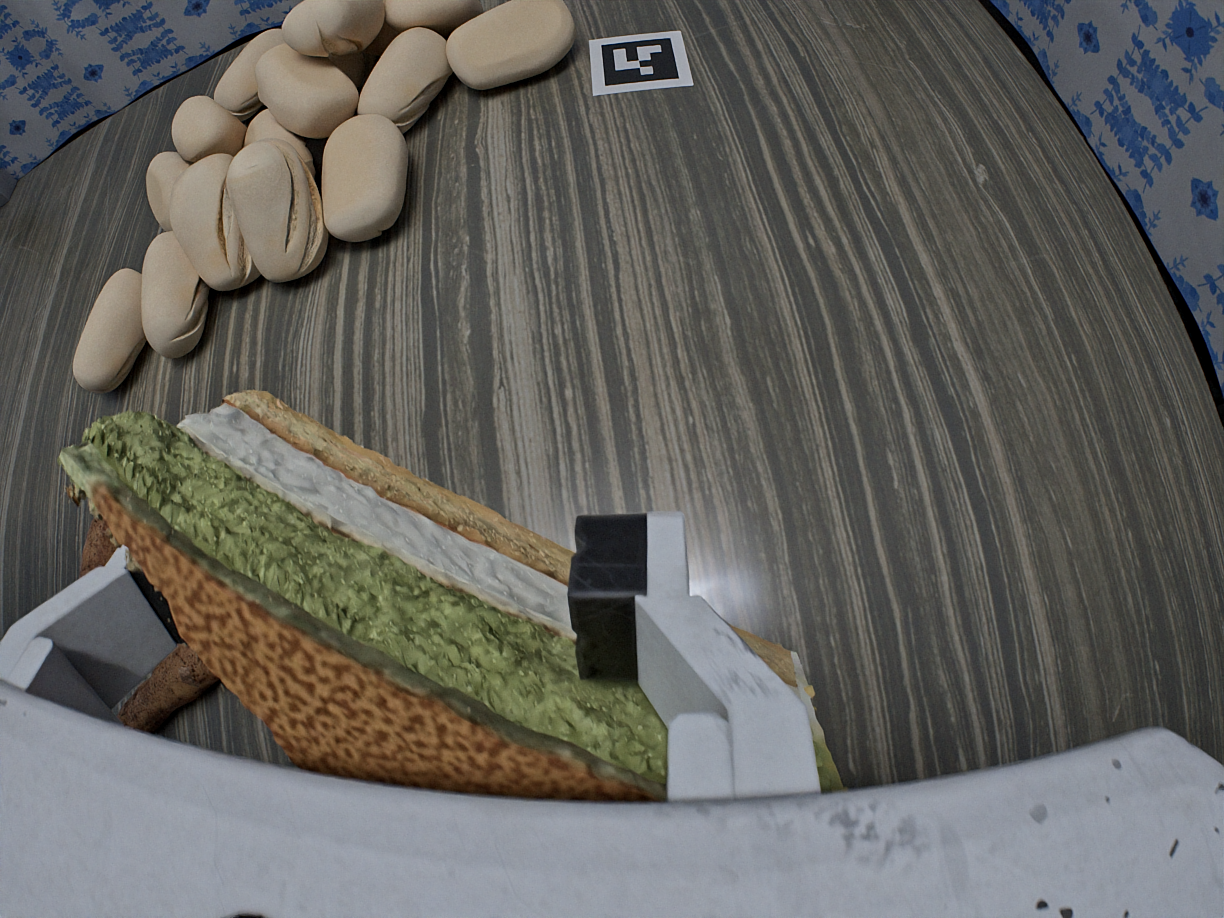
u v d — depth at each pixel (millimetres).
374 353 367
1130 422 296
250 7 492
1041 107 373
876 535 300
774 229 360
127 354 370
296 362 374
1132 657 257
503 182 396
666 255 362
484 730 72
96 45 447
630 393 339
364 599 82
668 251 363
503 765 73
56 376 413
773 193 368
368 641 76
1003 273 334
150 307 341
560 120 408
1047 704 260
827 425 320
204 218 339
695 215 369
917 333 329
